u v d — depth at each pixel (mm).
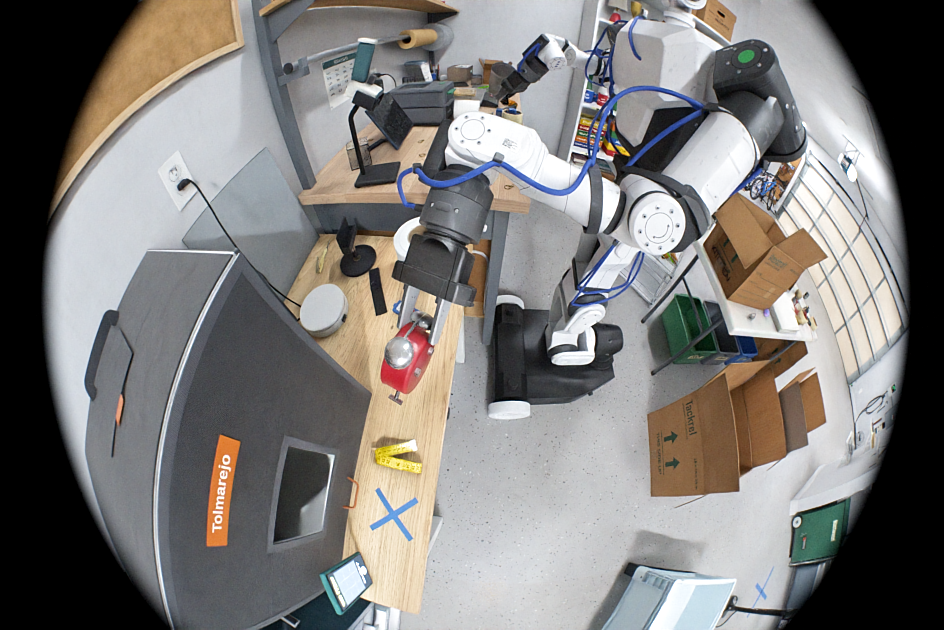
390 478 409
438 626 554
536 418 1183
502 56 1526
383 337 579
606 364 1144
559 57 512
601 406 1206
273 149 518
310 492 360
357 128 950
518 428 1156
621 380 1284
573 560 761
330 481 315
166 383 84
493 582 719
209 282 138
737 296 669
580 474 1015
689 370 1292
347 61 700
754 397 682
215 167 333
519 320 1259
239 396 161
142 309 113
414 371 325
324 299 587
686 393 1206
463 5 1186
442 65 1627
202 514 73
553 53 511
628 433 1112
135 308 112
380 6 654
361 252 708
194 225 308
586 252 736
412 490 400
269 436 197
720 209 704
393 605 250
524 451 1092
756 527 501
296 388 256
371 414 478
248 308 178
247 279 174
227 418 140
